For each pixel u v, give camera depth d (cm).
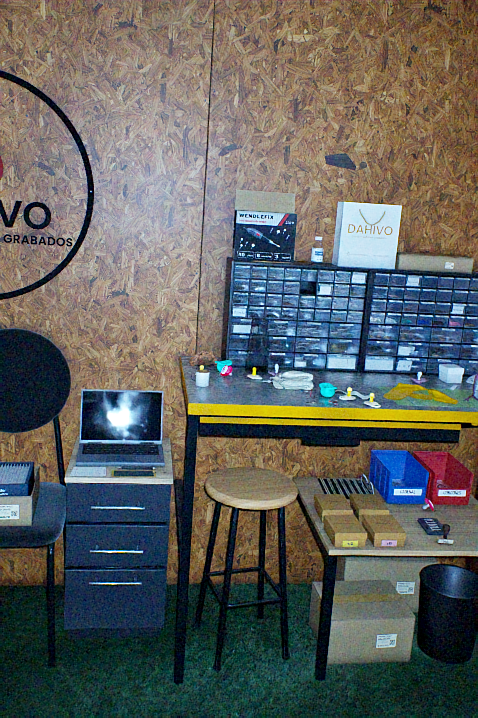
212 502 281.8
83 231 252.5
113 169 249.5
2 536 223.6
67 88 242.0
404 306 271.0
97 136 246.4
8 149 244.0
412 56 252.9
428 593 248.1
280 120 252.4
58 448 262.7
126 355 264.6
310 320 254.1
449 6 250.7
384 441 284.6
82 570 238.0
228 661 241.2
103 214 252.4
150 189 252.4
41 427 266.9
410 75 254.3
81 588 239.3
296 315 254.1
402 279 257.4
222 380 234.5
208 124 251.0
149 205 253.6
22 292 254.7
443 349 277.4
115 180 250.4
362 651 245.3
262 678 234.7
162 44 242.4
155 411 262.5
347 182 260.0
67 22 237.5
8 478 236.6
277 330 263.0
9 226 249.3
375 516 240.3
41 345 254.6
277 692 228.5
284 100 251.1
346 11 247.0
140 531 237.3
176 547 284.2
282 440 279.4
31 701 217.4
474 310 265.8
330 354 260.7
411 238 267.5
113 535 236.5
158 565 240.8
